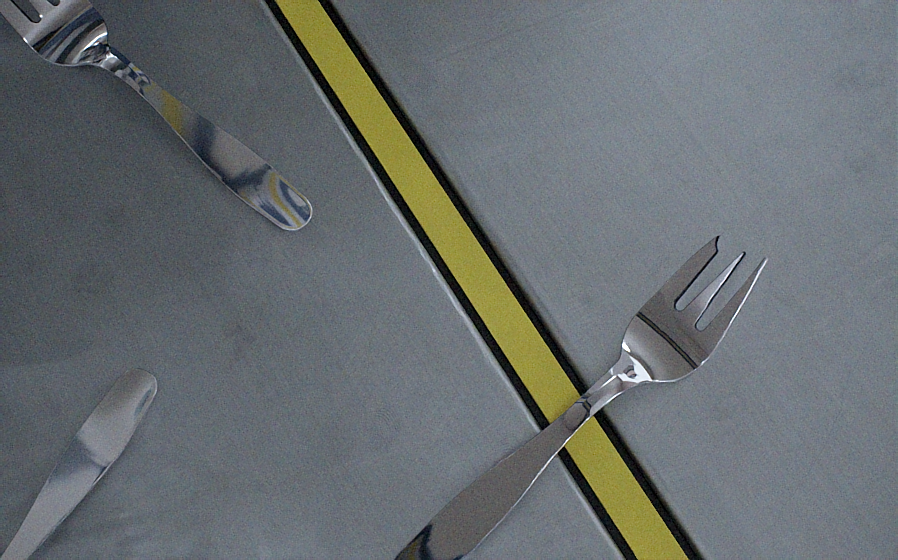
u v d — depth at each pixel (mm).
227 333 462
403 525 437
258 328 462
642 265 467
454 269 472
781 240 469
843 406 448
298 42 506
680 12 502
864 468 441
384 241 473
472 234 476
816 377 452
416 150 488
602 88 492
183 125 483
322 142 487
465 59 497
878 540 433
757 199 475
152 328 463
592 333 459
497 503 435
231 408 452
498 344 462
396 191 484
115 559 436
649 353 454
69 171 485
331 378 455
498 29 501
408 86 494
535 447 439
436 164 488
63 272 471
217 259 471
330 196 479
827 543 433
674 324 456
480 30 501
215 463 446
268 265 470
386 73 496
